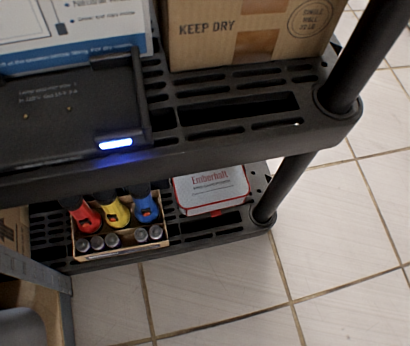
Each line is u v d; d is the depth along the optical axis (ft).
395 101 3.185
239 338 2.111
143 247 2.069
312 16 1.058
